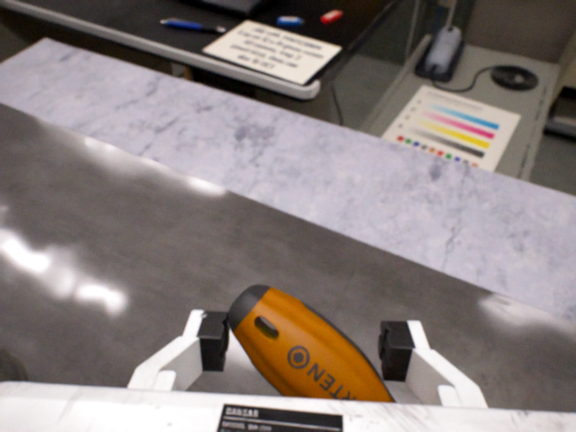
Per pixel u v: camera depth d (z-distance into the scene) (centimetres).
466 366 40.7
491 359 41.1
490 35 242.6
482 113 92.3
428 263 48.6
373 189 56.4
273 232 51.9
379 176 58.0
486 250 49.6
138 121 67.2
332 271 48.1
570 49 189.6
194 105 69.8
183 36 81.1
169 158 61.3
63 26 90.0
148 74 76.3
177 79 75.0
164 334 43.5
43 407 11.5
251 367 41.1
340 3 89.2
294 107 139.8
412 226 52.2
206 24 84.2
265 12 87.2
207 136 64.4
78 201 56.0
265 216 53.7
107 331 43.9
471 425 11.4
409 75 103.3
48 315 45.2
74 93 72.8
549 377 39.9
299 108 143.8
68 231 52.7
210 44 78.9
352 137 63.6
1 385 12.2
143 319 44.7
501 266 48.1
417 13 223.2
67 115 68.7
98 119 67.8
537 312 44.3
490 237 50.8
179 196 56.2
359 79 239.5
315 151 61.7
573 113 202.9
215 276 48.0
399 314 44.4
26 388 12.1
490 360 41.1
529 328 43.1
